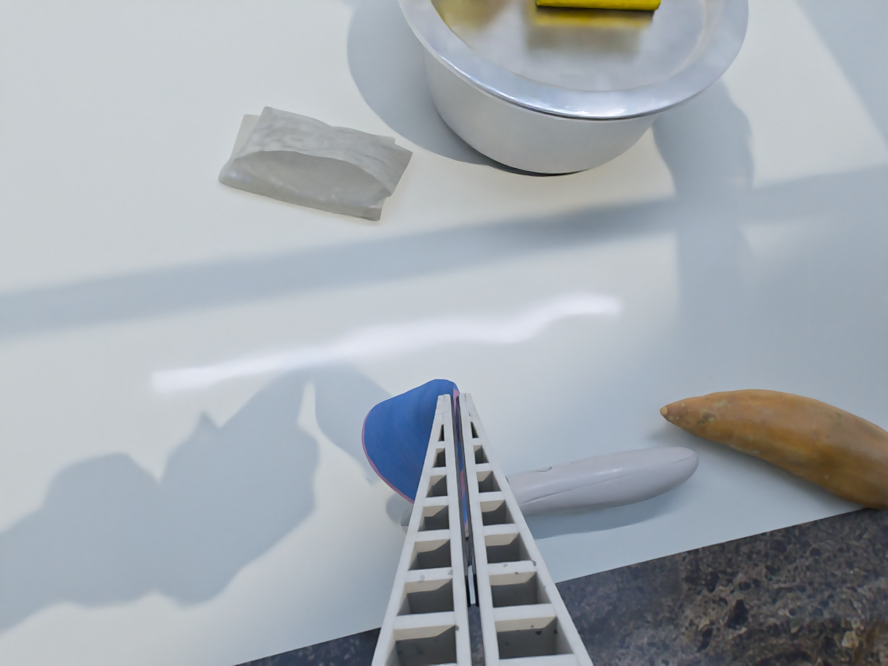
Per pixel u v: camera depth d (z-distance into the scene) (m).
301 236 0.480
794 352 0.476
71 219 0.469
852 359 0.478
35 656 0.354
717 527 0.417
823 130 0.573
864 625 0.401
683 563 0.406
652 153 0.545
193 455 0.406
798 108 0.582
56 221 0.467
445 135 0.533
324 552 0.389
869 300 0.501
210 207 0.484
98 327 0.436
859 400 0.464
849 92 0.596
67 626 0.361
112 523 0.385
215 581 0.377
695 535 0.413
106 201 0.478
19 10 0.547
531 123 0.450
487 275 0.480
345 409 0.427
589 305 0.477
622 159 0.539
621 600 0.394
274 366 0.435
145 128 0.508
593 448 0.431
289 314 0.453
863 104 0.591
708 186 0.535
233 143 0.510
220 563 0.381
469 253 0.487
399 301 0.465
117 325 0.438
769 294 0.496
